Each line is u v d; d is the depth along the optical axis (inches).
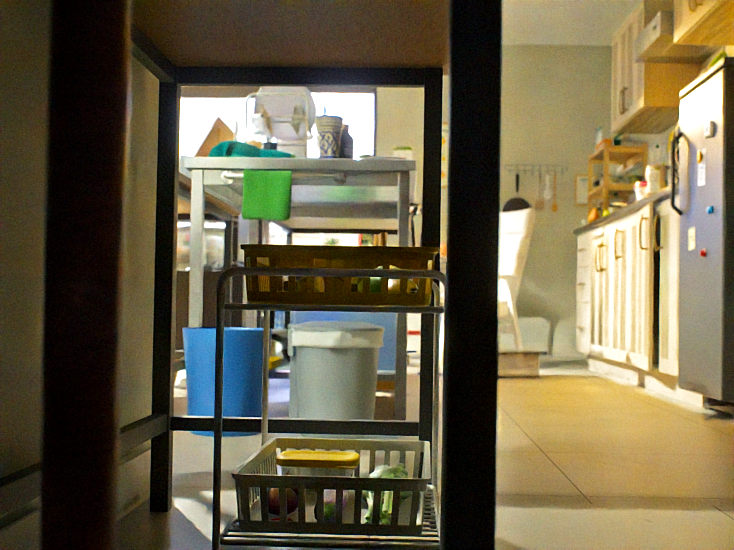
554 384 191.52
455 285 24.58
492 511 24.39
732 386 127.51
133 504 68.97
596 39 308.00
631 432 117.82
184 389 166.58
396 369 119.26
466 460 24.45
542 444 106.14
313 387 107.98
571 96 314.94
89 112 18.32
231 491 76.67
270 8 55.52
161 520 65.91
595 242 223.49
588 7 275.37
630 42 235.97
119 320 18.82
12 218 47.79
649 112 229.00
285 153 126.98
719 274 129.27
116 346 18.71
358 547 48.72
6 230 47.10
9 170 47.32
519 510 71.26
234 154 124.54
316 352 107.66
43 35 51.38
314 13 56.35
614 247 196.00
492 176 24.62
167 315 68.82
